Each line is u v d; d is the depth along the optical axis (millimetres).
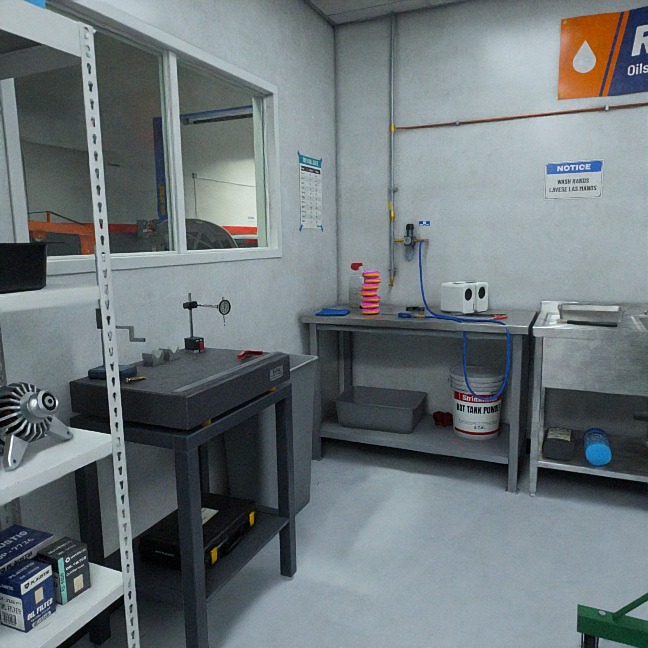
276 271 3019
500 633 1891
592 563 2283
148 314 2130
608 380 2623
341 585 2168
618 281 3090
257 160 2988
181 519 1600
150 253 2187
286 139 3050
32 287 1196
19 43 1280
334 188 3672
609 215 3061
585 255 3140
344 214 3711
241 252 2686
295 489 2686
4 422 1226
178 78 11853
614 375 2610
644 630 1662
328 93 3516
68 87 9353
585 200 3099
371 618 1977
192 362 1967
